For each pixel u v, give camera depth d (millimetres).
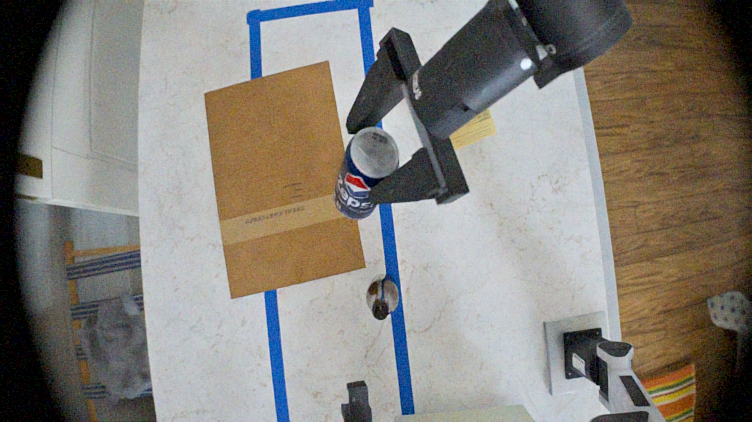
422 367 681
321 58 734
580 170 716
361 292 693
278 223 700
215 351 681
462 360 683
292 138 715
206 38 738
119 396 914
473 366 682
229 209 702
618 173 1514
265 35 739
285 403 674
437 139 278
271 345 683
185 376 676
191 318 687
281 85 724
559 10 190
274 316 688
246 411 672
